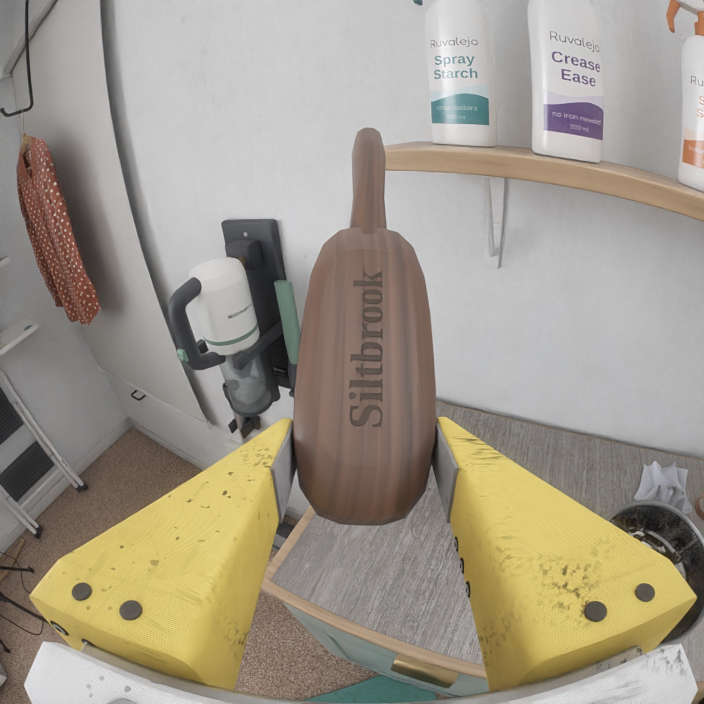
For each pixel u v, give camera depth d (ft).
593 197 1.151
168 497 0.256
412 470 0.365
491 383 1.895
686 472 1.220
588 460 1.550
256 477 0.297
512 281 1.538
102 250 2.913
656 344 1.294
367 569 1.280
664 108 0.776
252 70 1.475
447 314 1.802
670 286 1.135
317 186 1.732
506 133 1.191
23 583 2.996
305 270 2.074
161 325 3.035
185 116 1.809
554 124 0.758
